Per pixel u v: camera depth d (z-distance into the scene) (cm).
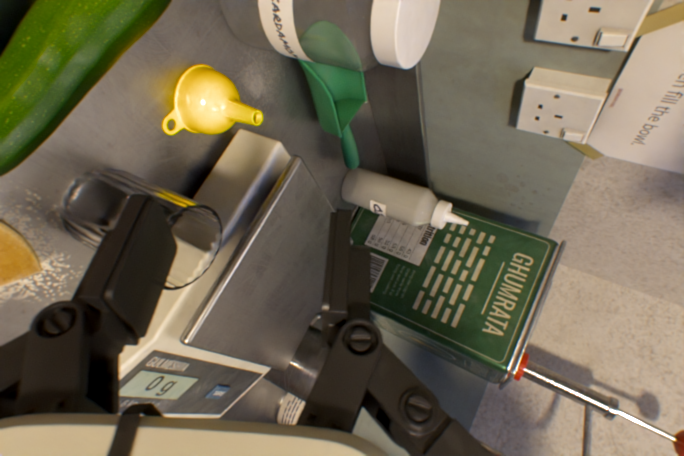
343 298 11.9
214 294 38.2
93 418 9.7
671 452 78.0
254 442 9.2
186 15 35.9
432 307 69.4
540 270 67.6
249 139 43.3
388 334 97.2
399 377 11.4
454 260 71.5
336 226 13.5
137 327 13.6
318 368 59.9
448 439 10.8
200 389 48.6
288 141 54.3
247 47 42.9
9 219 29.9
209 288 40.8
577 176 67.0
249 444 9.2
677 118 49.8
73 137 31.5
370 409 12.0
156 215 14.3
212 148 43.4
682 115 49.2
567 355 87.3
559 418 83.2
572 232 81.5
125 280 12.6
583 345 87.4
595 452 79.9
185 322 39.6
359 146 72.7
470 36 53.8
